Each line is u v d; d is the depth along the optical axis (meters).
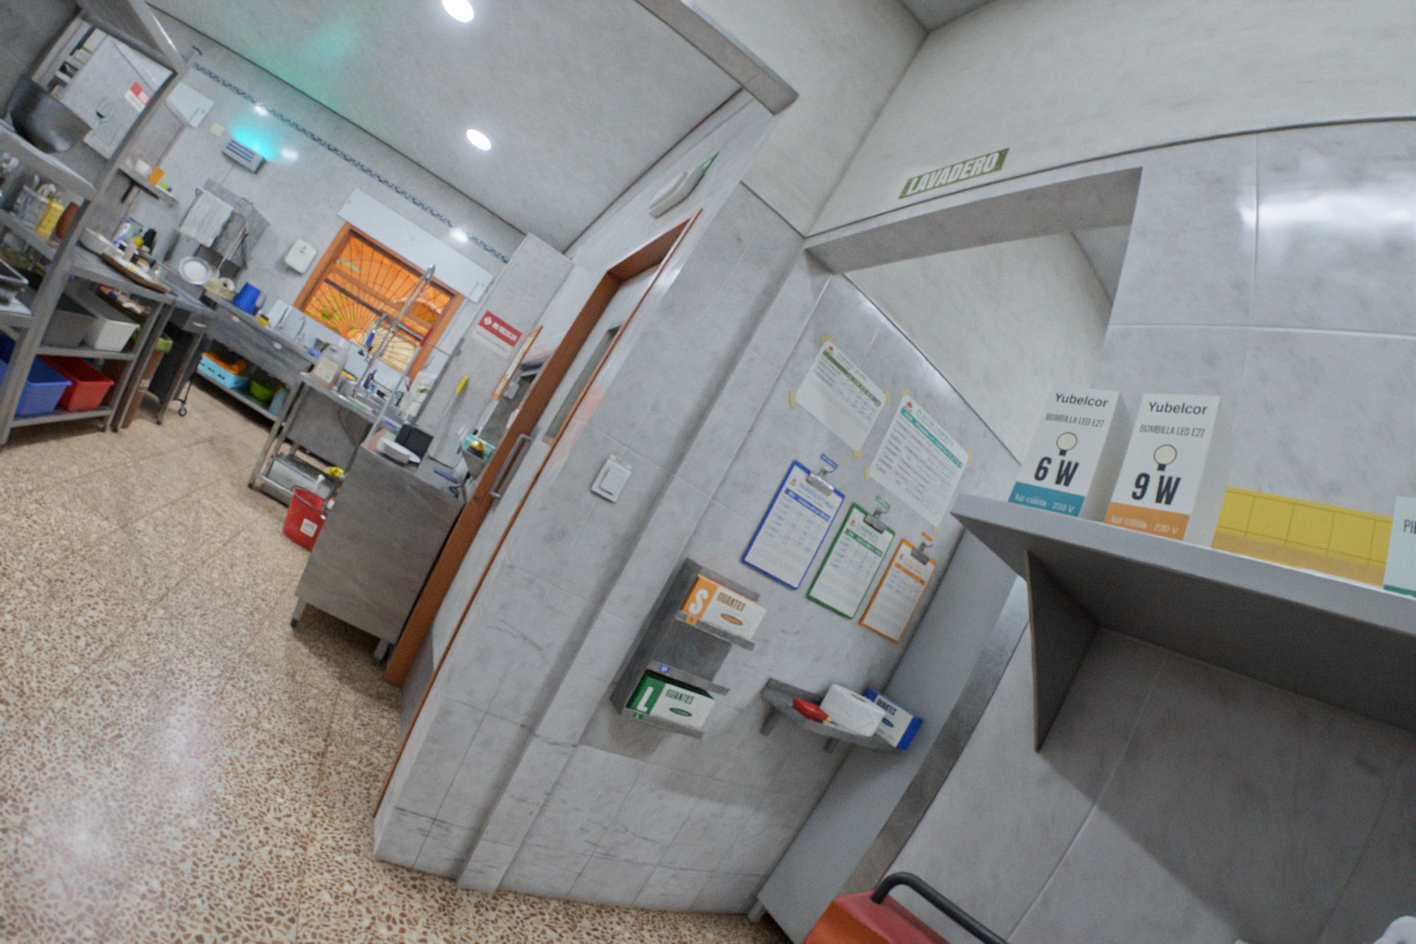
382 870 1.140
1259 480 0.396
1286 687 0.297
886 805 1.669
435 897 1.164
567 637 1.361
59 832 0.488
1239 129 0.513
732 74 1.443
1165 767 0.361
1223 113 0.548
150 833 0.698
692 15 1.267
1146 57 0.721
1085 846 0.378
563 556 1.329
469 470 2.370
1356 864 0.182
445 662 1.361
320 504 3.004
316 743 1.451
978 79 1.187
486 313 3.568
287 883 0.884
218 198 3.672
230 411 4.135
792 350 1.509
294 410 3.328
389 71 3.490
